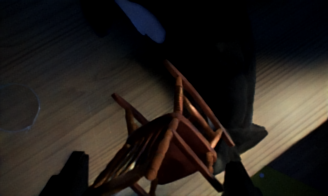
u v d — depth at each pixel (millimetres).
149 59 382
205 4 314
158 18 320
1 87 354
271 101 392
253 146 366
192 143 155
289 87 398
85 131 357
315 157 1327
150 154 122
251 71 334
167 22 318
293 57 406
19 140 347
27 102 355
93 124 359
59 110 358
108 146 357
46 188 124
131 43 382
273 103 391
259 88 393
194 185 361
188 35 313
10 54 362
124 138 361
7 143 345
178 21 314
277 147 382
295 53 407
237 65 318
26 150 346
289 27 413
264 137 378
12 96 354
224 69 319
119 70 374
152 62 381
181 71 349
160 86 377
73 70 368
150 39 346
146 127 153
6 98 353
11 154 343
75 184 122
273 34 408
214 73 321
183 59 326
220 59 316
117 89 370
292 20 415
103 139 358
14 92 355
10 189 337
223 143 325
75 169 128
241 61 319
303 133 389
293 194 1274
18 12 372
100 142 357
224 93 327
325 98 401
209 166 146
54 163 347
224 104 332
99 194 115
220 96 330
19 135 348
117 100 183
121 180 113
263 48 403
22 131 349
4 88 355
